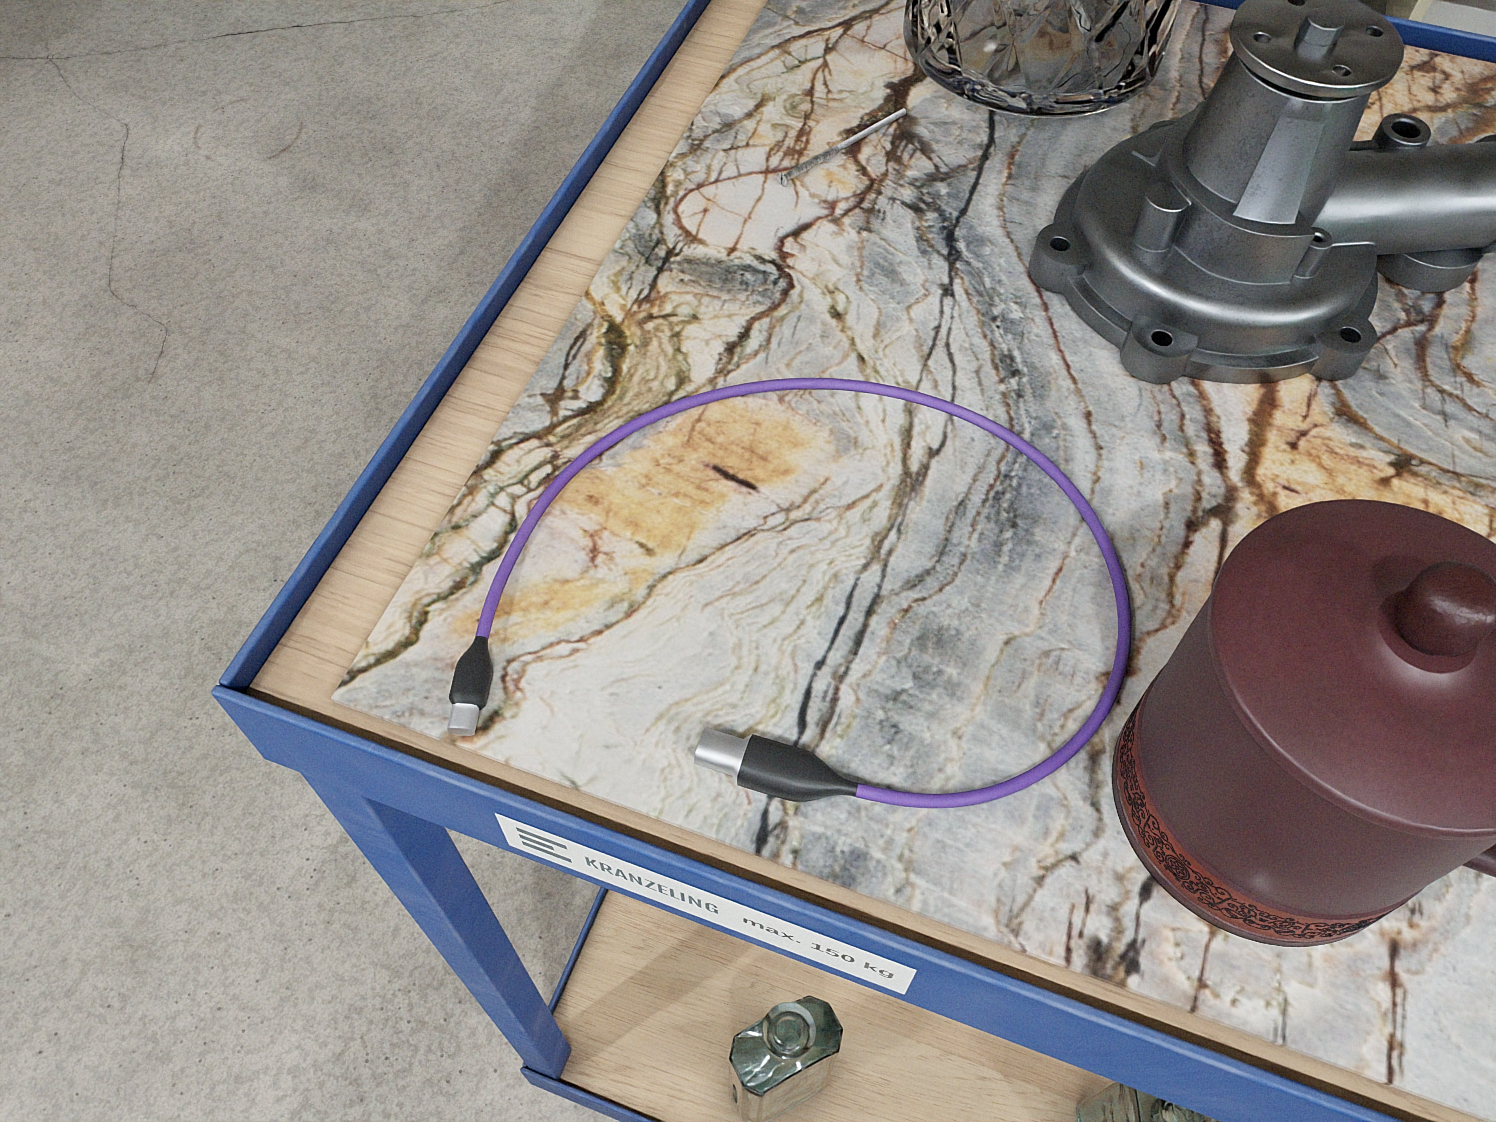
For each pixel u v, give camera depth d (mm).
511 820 349
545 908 1131
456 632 378
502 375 441
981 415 424
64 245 1630
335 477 1413
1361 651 264
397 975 1096
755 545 397
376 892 1139
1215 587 282
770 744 343
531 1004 734
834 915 321
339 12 1938
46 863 1152
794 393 434
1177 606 385
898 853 339
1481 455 420
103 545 1357
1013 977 314
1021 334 451
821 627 380
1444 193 431
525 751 355
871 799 339
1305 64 377
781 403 431
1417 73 544
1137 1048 312
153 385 1491
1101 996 320
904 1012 914
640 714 362
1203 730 285
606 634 378
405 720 360
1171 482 413
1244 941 326
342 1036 1066
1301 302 421
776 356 444
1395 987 319
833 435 423
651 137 518
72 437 1444
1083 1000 319
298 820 1178
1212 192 418
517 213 1673
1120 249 435
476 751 355
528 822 346
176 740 1224
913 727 360
